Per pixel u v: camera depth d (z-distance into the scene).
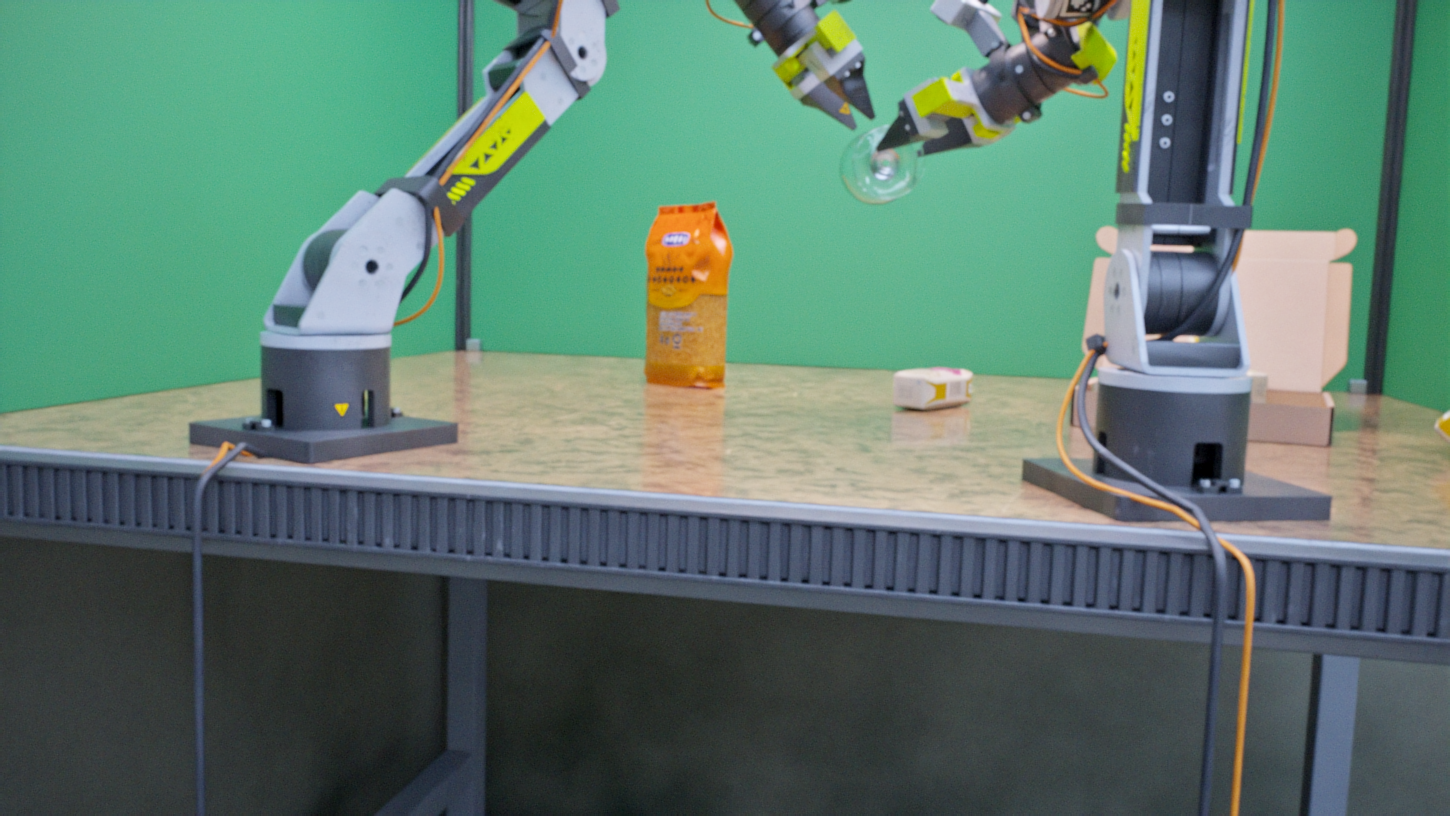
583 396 1.283
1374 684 1.831
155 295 1.189
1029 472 0.823
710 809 2.078
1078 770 1.938
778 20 1.131
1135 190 0.767
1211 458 0.758
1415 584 0.633
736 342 1.811
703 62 1.781
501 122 0.943
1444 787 1.823
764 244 1.788
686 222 1.424
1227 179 0.765
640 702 2.087
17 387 1.022
